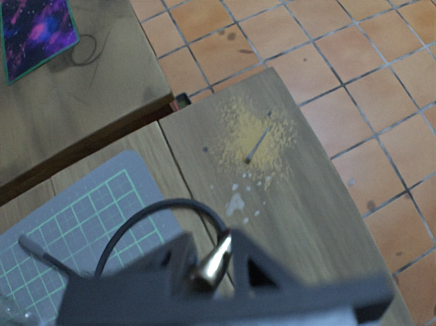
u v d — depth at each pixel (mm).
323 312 68
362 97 1247
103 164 339
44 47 395
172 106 430
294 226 304
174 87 1348
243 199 316
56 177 345
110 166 337
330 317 67
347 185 1167
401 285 1049
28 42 403
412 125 1194
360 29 1330
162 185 328
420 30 1299
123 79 366
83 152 469
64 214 330
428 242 1075
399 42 1293
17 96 382
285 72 1310
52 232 326
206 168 328
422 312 1012
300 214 306
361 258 289
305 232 301
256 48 1354
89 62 379
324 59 1309
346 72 1282
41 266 318
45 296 309
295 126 329
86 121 358
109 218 323
